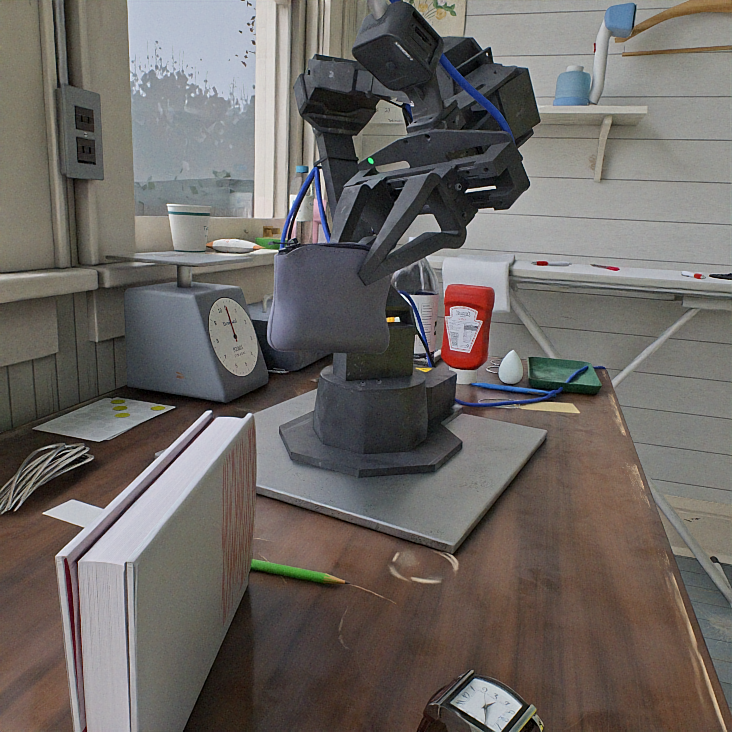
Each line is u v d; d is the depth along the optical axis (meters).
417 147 0.445
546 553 0.535
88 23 0.858
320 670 0.385
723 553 1.975
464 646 0.413
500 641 0.420
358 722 0.347
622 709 0.366
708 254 1.830
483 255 2.014
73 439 0.735
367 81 0.654
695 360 1.900
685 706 0.371
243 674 0.379
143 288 0.899
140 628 0.262
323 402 0.701
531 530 0.573
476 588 0.479
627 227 1.876
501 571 0.504
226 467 0.371
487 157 0.389
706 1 1.674
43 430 0.755
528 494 0.649
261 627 0.422
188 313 0.869
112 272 0.893
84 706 0.272
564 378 1.129
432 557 0.519
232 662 0.388
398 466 0.652
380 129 2.024
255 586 0.467
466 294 1.031
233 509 0.393
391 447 0.688
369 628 0.426
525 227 1.959
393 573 0.493
